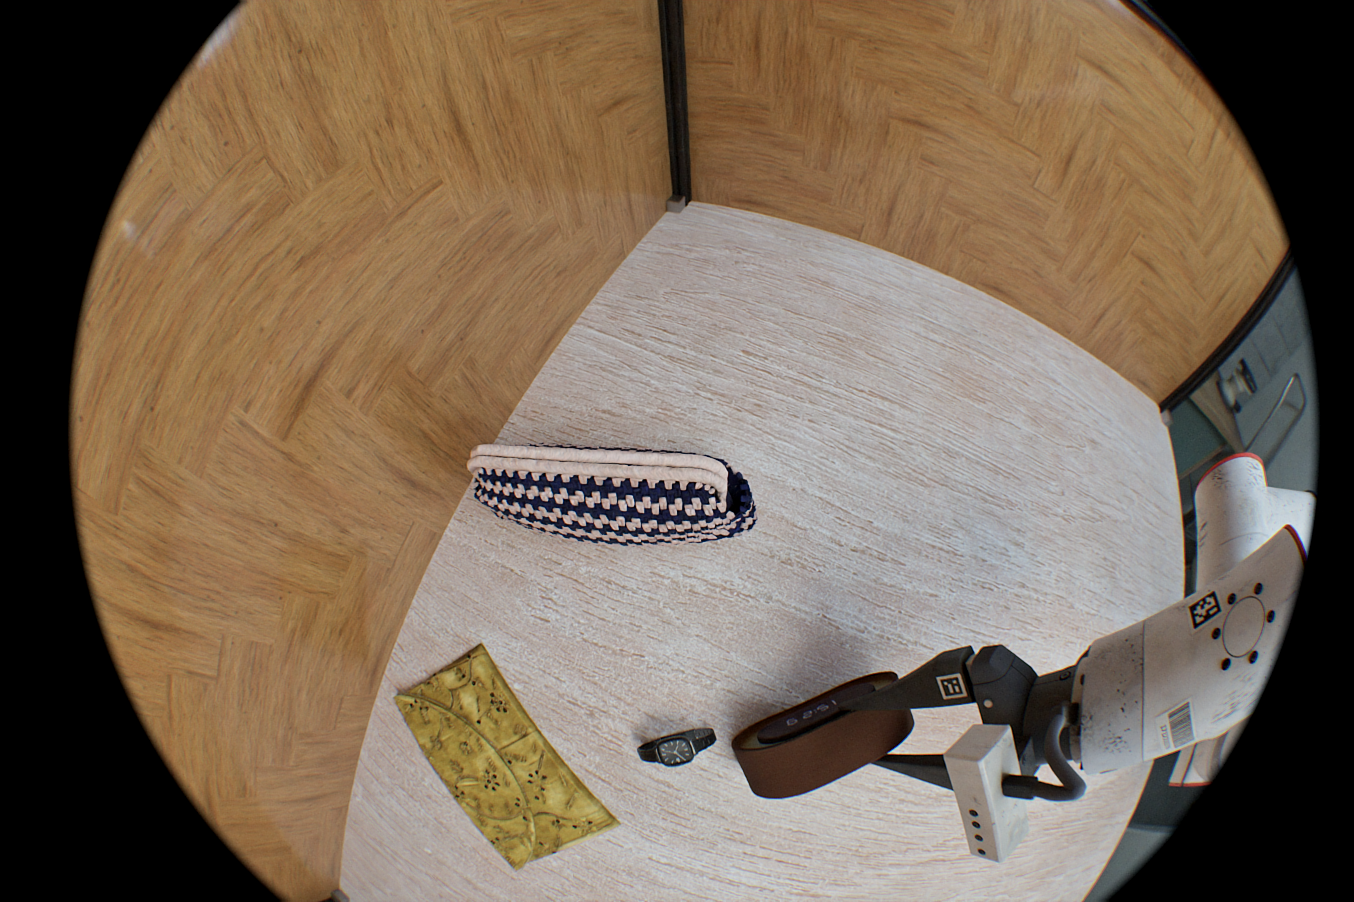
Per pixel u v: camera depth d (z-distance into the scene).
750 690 0.333
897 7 0.247
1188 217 0.167
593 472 0.301
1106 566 0.337
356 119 0.140
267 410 0.165
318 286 0.182
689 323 0.550
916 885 0.170
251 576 0.153
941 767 0.160
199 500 0.105
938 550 0.387
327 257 0.180
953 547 0.387
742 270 0.603
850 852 0.221
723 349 0.526
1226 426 0.332
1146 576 0.308
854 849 0.223
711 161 0.620
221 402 0.122
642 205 0.605
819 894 0.191
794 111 0.476
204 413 0.107
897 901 0.161
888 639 0.346
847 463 0.444
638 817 0.263
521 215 0.368
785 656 0.348
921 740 0.284
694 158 0.625
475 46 0.187
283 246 0.139
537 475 0.310
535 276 0.438
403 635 0.349
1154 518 0.351
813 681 0.333
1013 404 0.474
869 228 0.613
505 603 0.377
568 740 0.306
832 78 0.399
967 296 0.584
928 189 0.490
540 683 0.336
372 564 0.303
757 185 0.633
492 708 0.306
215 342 0.107
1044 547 0.370
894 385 0.493
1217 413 0.355
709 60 0.436
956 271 0.591
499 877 0.196
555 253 0.455
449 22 0.146
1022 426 0.456
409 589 0.365
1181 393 0.374
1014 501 0.405
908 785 0.257
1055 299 0.501
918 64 0.315
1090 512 0.381
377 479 0.297
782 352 0.521
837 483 0.433
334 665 0.243
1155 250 0.270
